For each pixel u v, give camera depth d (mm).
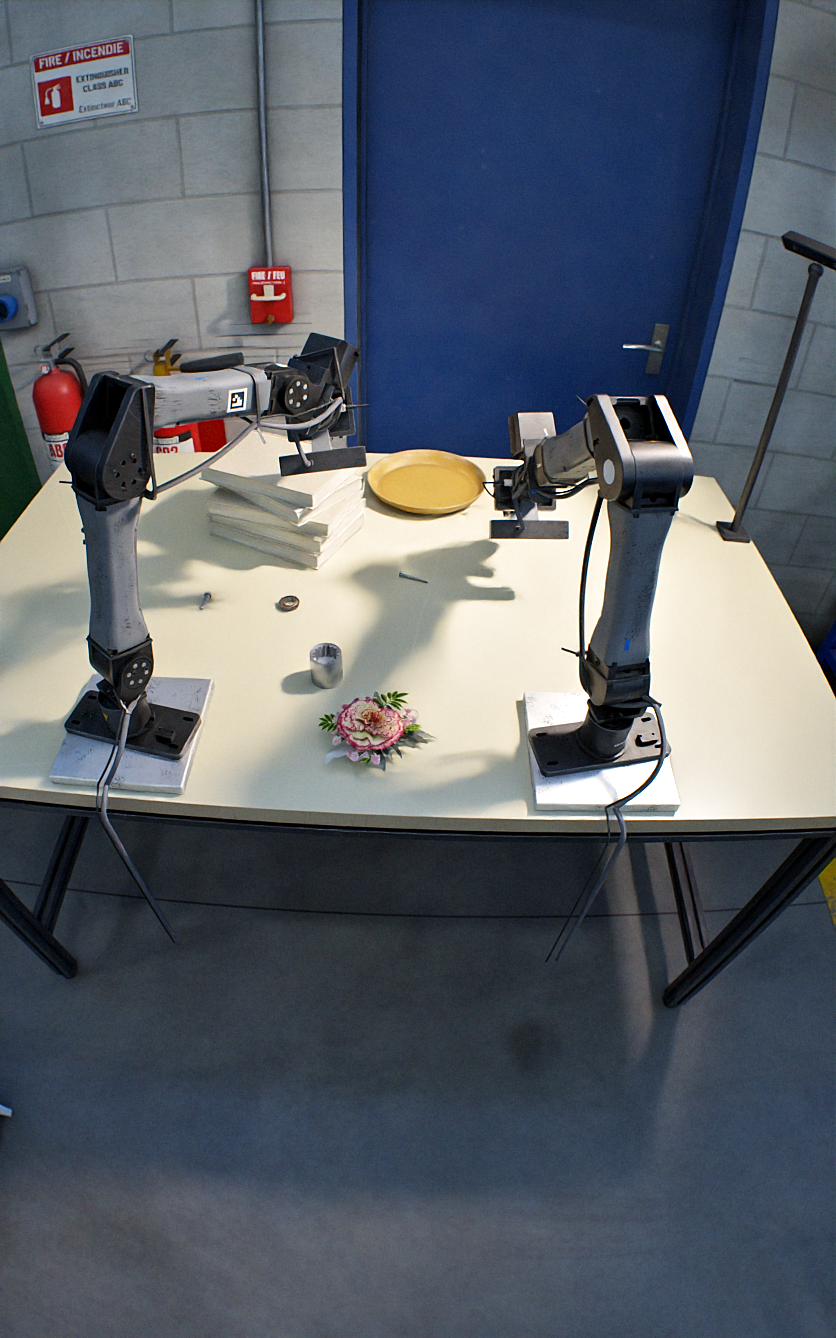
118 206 1354
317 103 1207
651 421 709
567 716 942
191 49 1099
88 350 1620
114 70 1113
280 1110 1301
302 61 1136
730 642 1087
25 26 1002
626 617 763
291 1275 1049
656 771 797
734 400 1687
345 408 931
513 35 1186
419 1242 1110
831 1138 1207
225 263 1474
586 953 1579
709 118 1284
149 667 834
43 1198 1100
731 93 1208
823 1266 994
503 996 1503
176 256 1455
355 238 1437
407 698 982
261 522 1176
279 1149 1240
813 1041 1383
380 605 1123
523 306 1690
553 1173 1212
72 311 1538
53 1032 1375
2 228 1359
